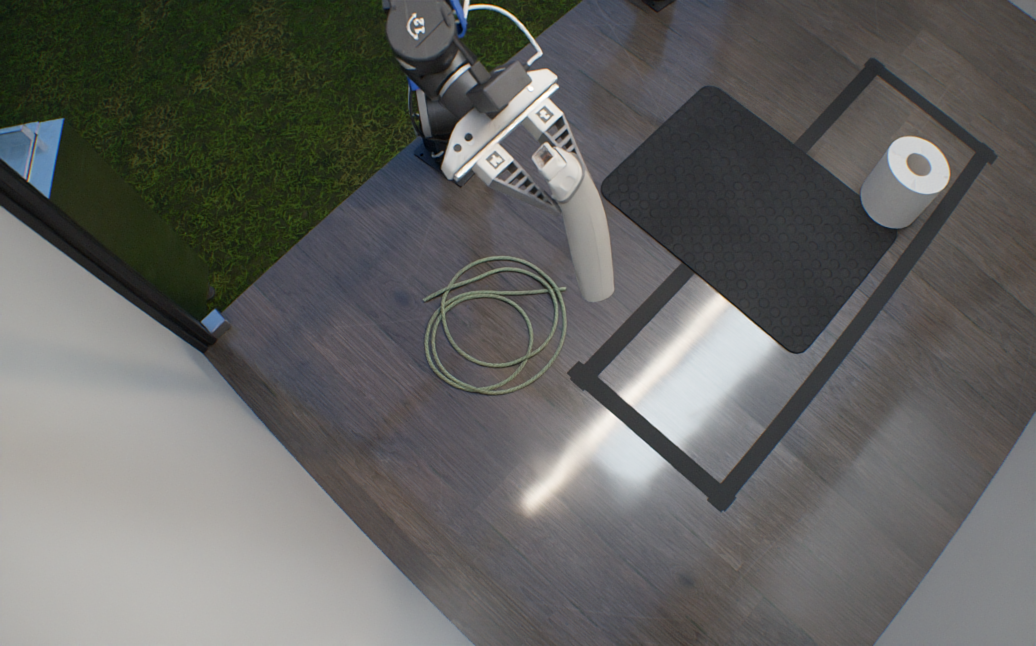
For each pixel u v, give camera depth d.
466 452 1.012
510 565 0.962
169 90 2.264
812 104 1.184
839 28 1.237
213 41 2.324
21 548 0.238
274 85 2.251
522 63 1.220
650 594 0.944
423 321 1.076
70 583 0.249
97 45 2.346
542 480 0.998
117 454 0.410
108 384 0.508
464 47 0.683
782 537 0.962
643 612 0.937
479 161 0.683
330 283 1.099
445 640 0.796
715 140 1.158
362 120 2.195
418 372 1.051
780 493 0.982
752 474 0.992
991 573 0.773
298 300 1.091
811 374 1.035
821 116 1.175
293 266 1.109
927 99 1.186
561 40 1.235
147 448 0.471
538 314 1.075
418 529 0.980
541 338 1.063
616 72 1.210
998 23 1.243
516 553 0.967
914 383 1.026
